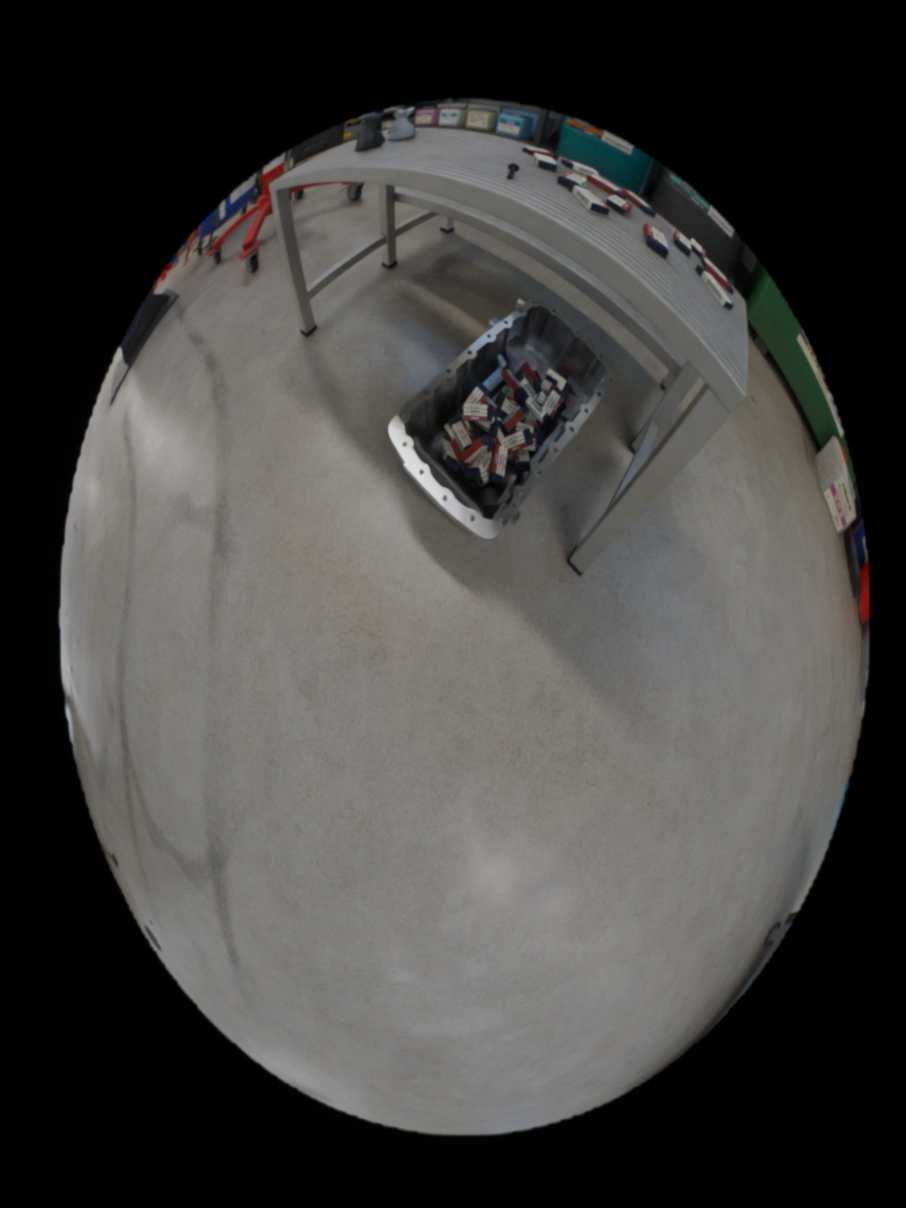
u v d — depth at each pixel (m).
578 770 0.577
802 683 0.659
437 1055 0.446
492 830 0.550
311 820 0.526
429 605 0.603
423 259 0.760
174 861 0.460
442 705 0.578
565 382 0.674
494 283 0.757
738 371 0.199
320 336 0.686
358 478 0.630
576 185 0.221
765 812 0.586
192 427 0.625
